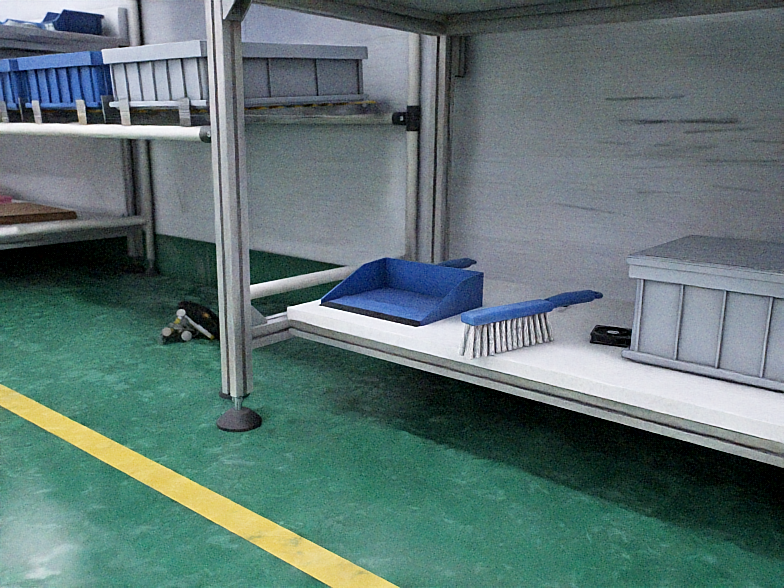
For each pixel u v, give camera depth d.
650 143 1.414
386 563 0.885
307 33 1.937
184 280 2.485
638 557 0.907
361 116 1.828
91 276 2.540
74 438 1.227
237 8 1.125
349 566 0.878
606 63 1.442
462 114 1.673
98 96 1.570
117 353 1.687
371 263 1.435
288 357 1.672
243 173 1.194
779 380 0.913
